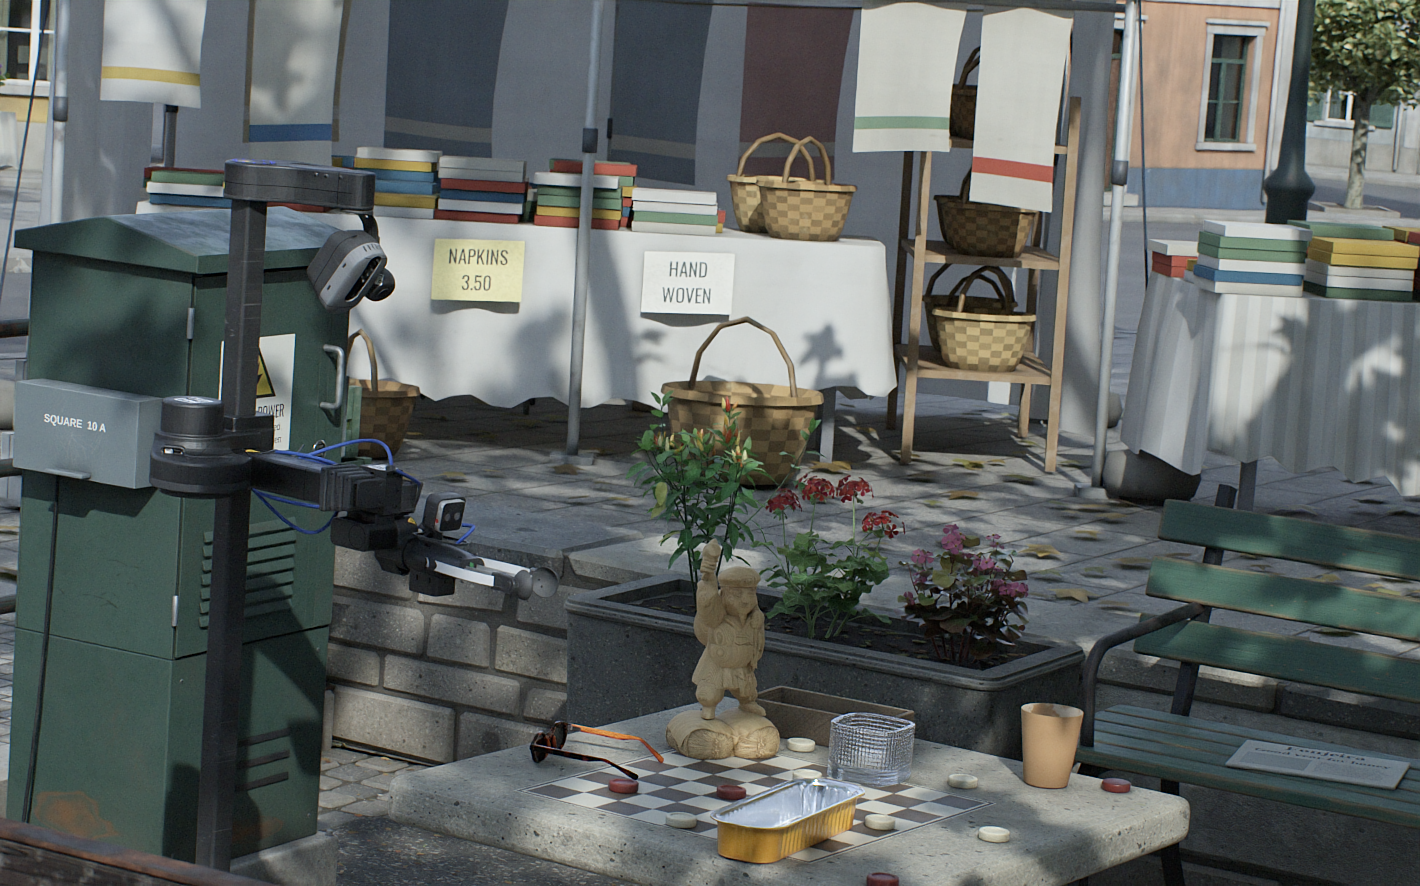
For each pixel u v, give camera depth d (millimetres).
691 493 6711
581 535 7446
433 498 4733
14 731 6144
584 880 6662
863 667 6421
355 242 4837
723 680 4516
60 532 6053
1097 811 4386
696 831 4147
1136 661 6620
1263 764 5976
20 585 6108
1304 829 6488
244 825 6195
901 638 6708
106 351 5968
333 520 4785
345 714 7554
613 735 4497
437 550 4738
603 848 4130
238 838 6184
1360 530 6279
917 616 6547
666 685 6647
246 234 4882
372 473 4797
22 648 6118
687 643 6611
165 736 5976
